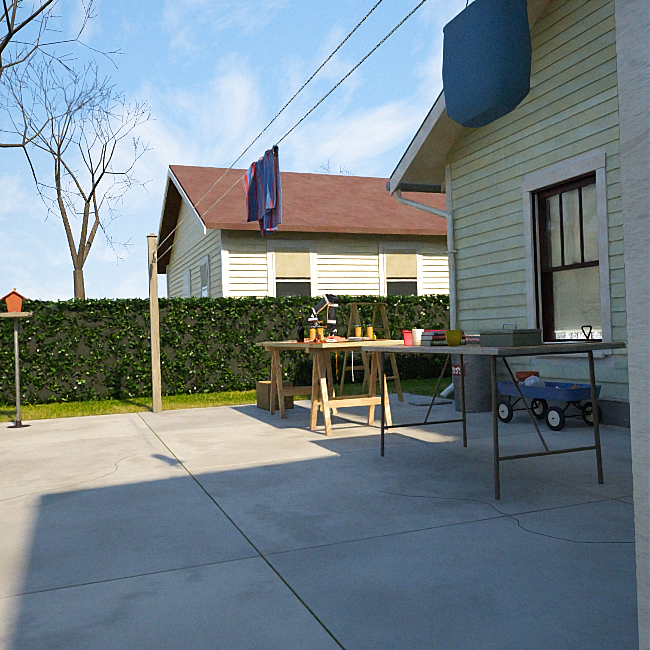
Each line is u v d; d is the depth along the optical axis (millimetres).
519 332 3092
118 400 8588
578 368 5650
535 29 6042
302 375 9895
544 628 1785
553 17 5815
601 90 5310
